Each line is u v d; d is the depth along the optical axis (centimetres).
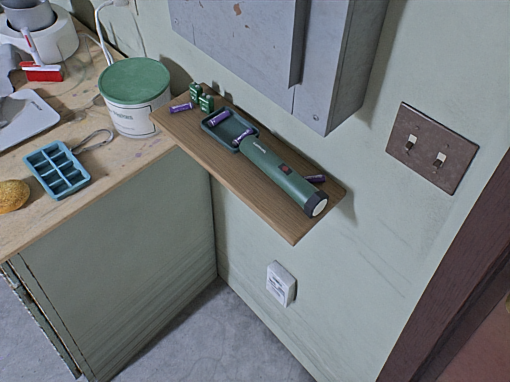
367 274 100.4
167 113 101.5
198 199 135.9
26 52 123.2
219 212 145.6
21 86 121.9
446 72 60.5
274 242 127.0
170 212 128.4
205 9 70.1
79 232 105.1
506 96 56.5
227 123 99.9
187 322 166.6
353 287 107.8
